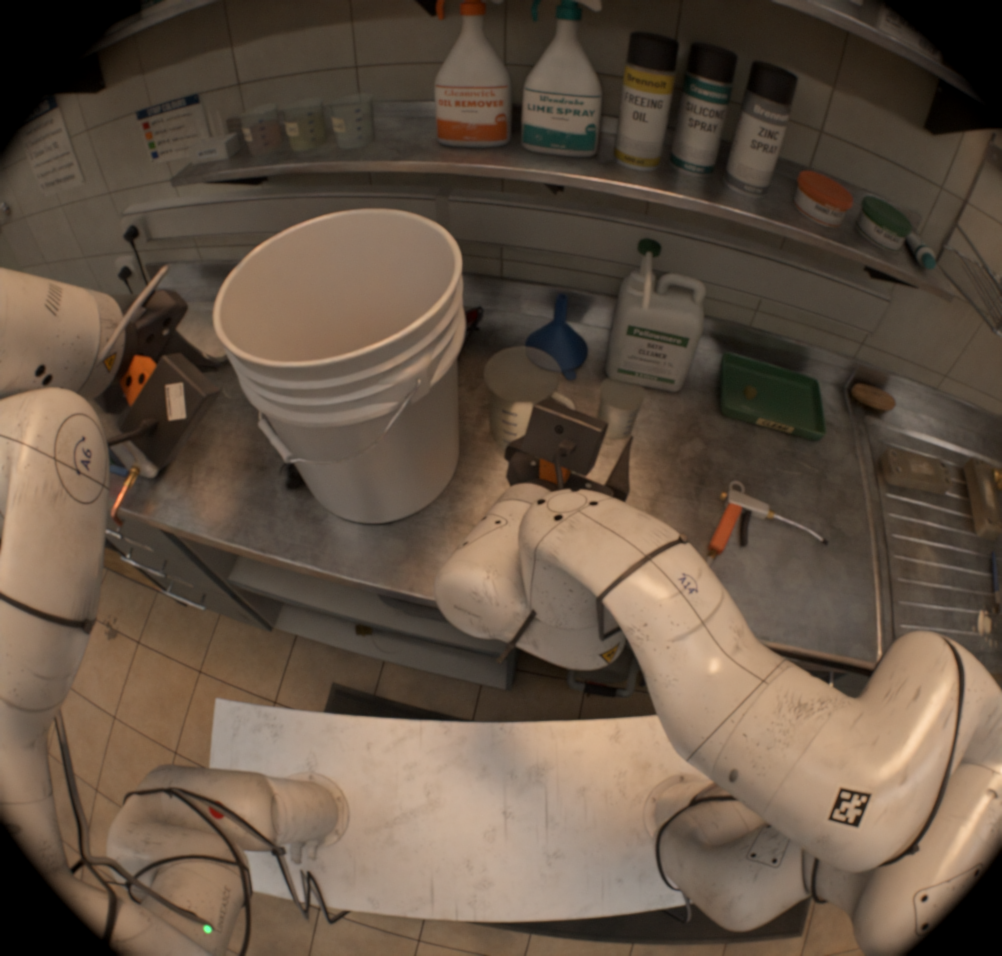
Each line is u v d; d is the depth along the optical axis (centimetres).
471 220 88.8
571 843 68.1
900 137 54.7
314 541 80.8
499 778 73.5
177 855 32.9
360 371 53.9
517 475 54.9
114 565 157.1
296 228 64.3
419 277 72.6
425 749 75.5
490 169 63.1
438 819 69.7
